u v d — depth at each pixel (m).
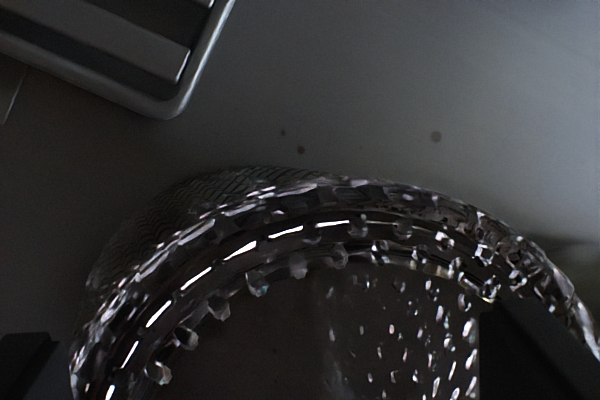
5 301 0.209
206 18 0.202
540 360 0.092
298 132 0.223
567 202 0.241
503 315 0.107
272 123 0.221
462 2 0.230
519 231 0.239
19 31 0.202
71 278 0.212
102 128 0.212
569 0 0.238
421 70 0.229
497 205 0.237
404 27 0.227
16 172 0.208
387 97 0.227
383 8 0.226
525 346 0.096
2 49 0.186
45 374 0.099
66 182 0.211
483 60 0.233
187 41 0.210
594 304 0.185
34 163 0.208
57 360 0.105
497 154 0.236
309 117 0.223
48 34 0.203
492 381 0.106
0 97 0.204
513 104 0.236
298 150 0.222
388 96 0.227
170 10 0.209
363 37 0.225
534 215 0.239
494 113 0.235
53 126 0.209
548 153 0.239
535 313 0.103
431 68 0.230
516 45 0.235
